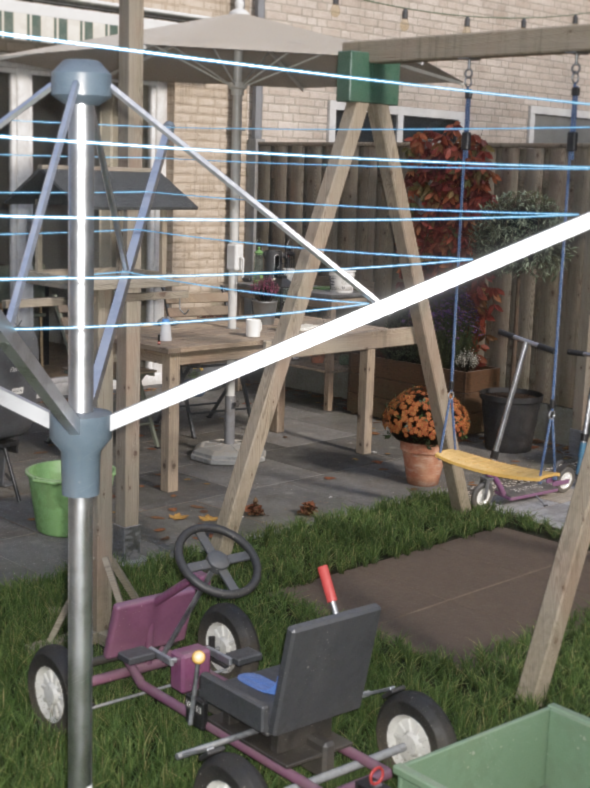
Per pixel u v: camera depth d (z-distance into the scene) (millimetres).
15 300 1698
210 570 3324
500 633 4396
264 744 3114
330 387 8442
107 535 4159
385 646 4248
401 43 4886
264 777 3253
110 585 4200
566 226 2136
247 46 5582
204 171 9179
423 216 8158
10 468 5901
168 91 8934
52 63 6800
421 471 6439
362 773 3248
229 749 3379
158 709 3669
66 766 3211
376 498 6210
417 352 7906
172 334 6516
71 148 2124
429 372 5628
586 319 7220
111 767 3294
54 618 4268
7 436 5896
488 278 7840
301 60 7214
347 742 3139
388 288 8554
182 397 2204
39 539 5350
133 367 4951
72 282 2162
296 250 9176
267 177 9325
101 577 4168
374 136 5191
